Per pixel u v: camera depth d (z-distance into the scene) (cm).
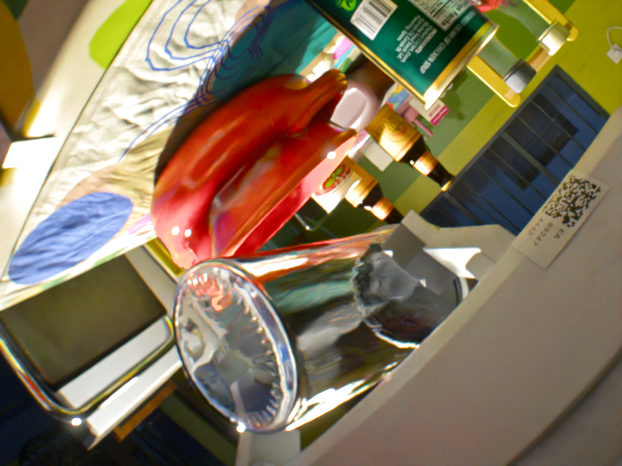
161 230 37.9
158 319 73.7
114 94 25.0
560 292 8.8
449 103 293.1
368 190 88.5
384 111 86.4
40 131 20.7
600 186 9.9
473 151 291.2
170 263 102.0
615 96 279.4
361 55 73.6
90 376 68.8
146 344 82.4
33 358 44.3
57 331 52.4
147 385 75.5
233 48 34.8
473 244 12.1
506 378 8.1
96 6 19.0
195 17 27.2
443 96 293.6
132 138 30.5
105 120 25.9
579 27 282.6
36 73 18.9
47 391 71.7
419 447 7.9
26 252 25.9
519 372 8.0
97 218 33.5
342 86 43.7
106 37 21.2
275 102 39.5
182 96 33.1
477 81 290.9
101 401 50.7
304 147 39.5
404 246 13.8
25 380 41.9
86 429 67.7
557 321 8.4
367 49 36.0
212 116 37.9
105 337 60.3
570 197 10.2
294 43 45.1
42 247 27.8
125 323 66.3
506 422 7.4
